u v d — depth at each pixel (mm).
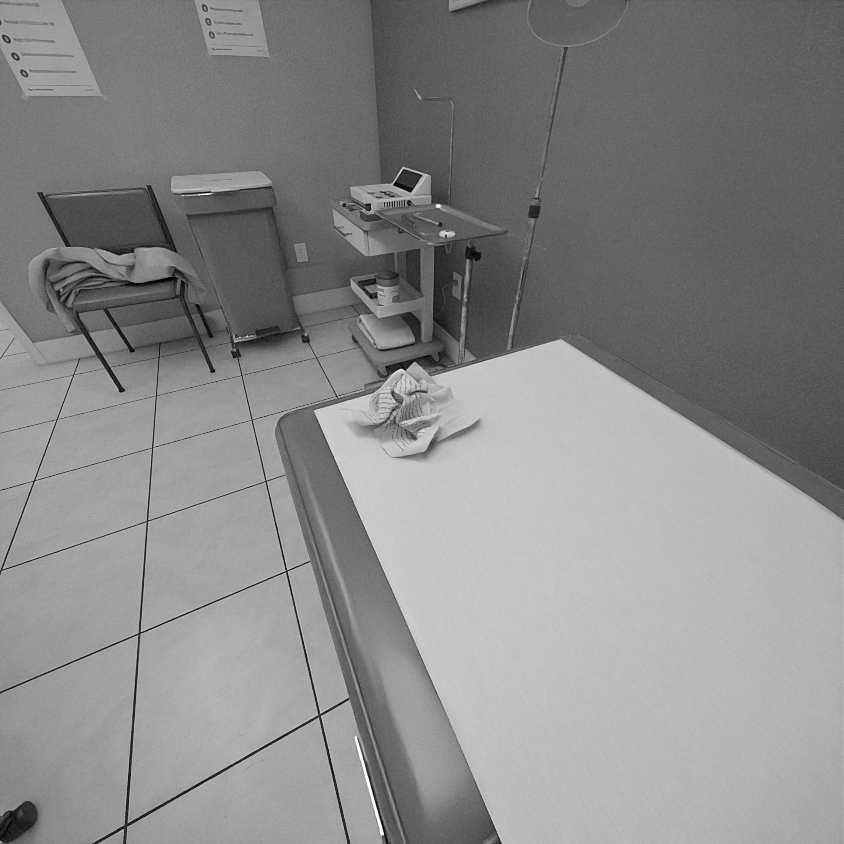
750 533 437
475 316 1888
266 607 1158
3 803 836
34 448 1675
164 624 1120
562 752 294
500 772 284
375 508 463
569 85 1079
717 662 342
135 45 1657
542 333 1484
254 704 973
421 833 265
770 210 767
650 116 915
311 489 493
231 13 1725
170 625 1118
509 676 329
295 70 1936
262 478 1547
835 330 733
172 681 1011
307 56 1925
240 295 2048
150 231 1957
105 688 999
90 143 1768
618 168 1022
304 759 893
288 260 2459
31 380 2072
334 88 2048
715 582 394
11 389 2009
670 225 946
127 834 802
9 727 937
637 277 1064
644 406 616
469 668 333
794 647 351
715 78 784
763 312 827
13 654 1059
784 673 335
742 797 273
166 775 871
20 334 2058
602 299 1189
